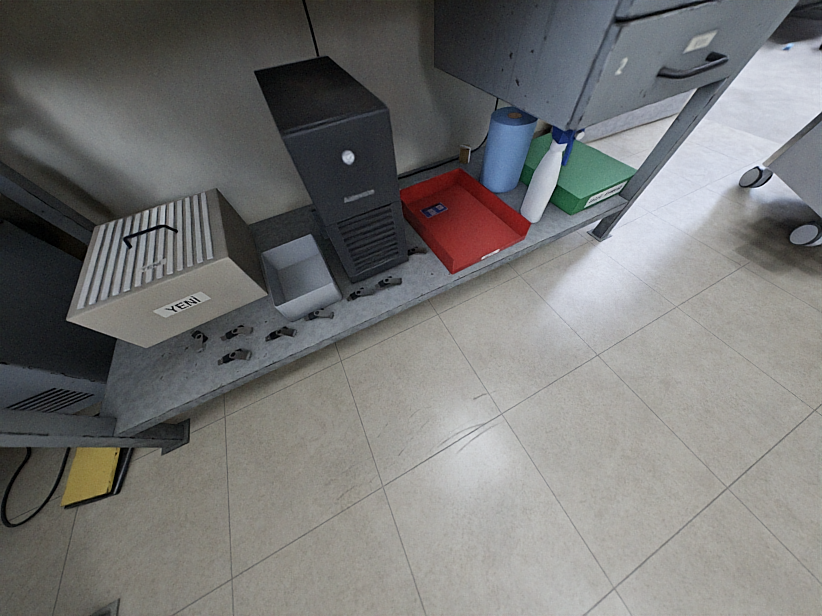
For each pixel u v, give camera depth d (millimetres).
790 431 538
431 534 483
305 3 558
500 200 702
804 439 529
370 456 562
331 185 411
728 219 900
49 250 612
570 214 729
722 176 1040
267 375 683
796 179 825
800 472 499
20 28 456
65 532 520
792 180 835
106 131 593
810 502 474
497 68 491
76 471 550
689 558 444
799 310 690
